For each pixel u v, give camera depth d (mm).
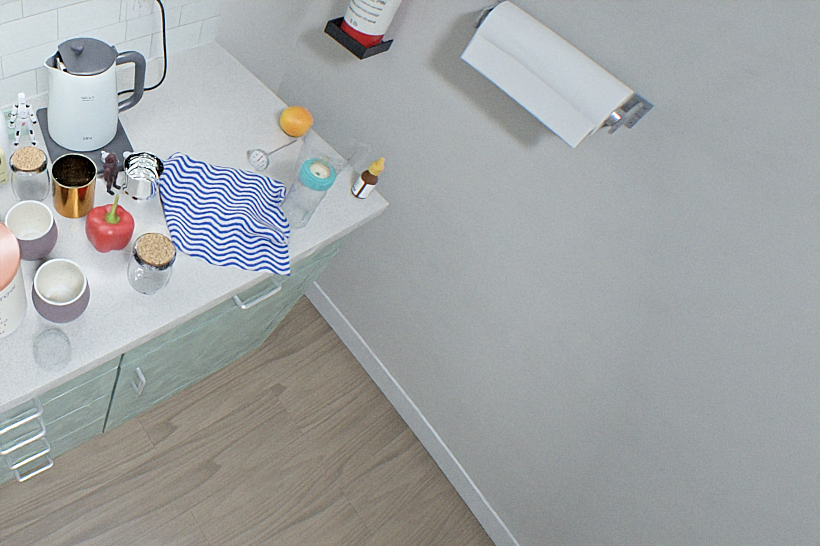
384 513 1351
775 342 614
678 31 605
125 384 1072
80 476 1450
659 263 726
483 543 1266
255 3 1227
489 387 1183
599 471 921
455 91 1035
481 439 1247
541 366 1021
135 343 790
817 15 503
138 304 811
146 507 1395
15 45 990
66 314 740
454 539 1284
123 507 1396
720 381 681
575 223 866
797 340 597
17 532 1354
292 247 876
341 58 1306
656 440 794
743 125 574
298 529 1341
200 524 1362
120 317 797
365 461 1450
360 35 1100
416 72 1112
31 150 885
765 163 568
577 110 713
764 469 670
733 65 564
